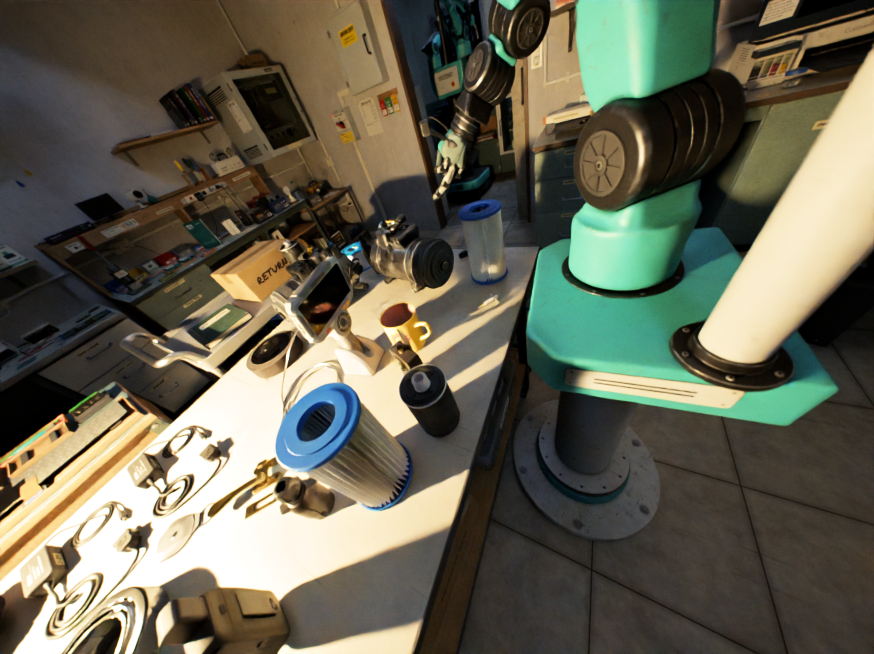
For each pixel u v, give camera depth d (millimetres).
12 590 471
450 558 627
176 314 1754
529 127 1978
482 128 3726
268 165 2746
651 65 242
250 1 2172
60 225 1697
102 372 1509
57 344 1400
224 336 858
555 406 1120
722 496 818
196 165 2247
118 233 1774
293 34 2210
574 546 831
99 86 1770
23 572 461
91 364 1471
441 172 573
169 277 1717
